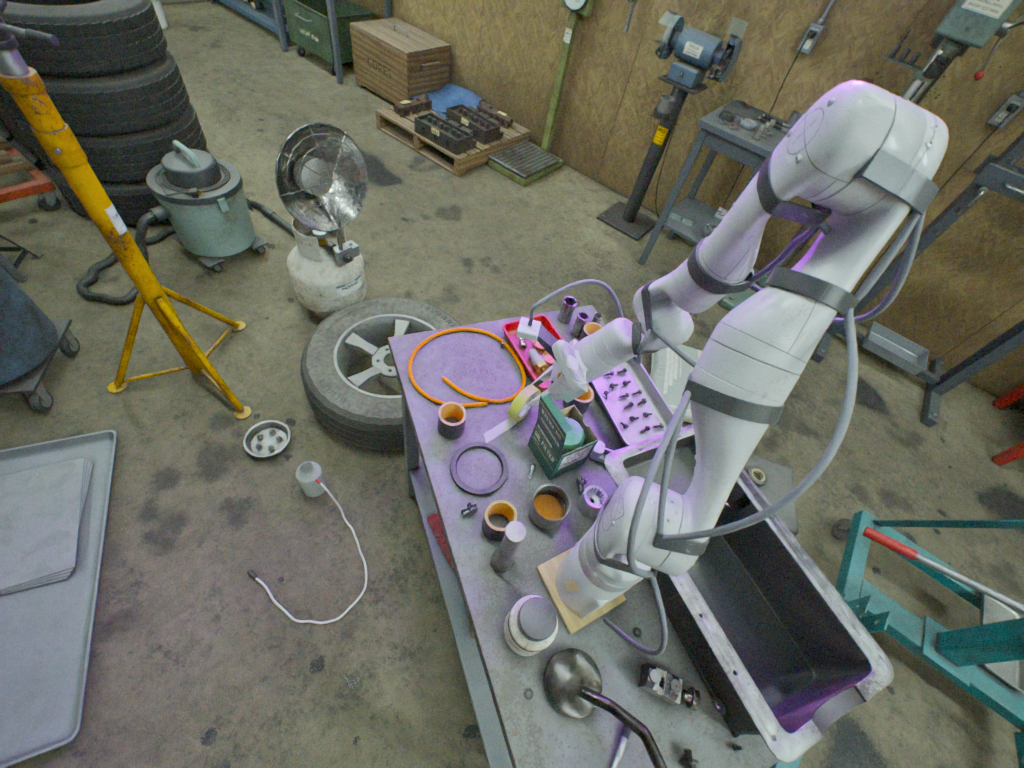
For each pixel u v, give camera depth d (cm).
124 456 153.4
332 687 125.0
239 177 196.4
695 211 268.6
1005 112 193.3
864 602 137.1
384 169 292.9
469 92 349.9
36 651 119.0
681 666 71.0
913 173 36.2
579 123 315.7
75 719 112.4
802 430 215.4
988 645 129.8
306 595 137.5
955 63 197.2
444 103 340.9
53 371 167.8
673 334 64.9
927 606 170.9
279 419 171.7
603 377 104.7
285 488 156.2
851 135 35.5
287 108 319.8
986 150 205.9
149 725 114.1
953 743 143.7
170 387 172.0
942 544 189.3
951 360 259.5
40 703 113.1
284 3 350.4
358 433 158.2
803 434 213.9
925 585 176.2
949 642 140.3
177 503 147.2
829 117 36.8
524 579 74.9
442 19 335.6
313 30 347.5
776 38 228.1
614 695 67.0
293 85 343.1
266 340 193.3
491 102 349.5
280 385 180.9
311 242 173.1
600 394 97.5
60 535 134.4
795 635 75.4
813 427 217.9
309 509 153.2
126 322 186.6
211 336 189.6
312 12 337.7
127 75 184.0
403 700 126.0
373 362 174.5
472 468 85.6
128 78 183.5
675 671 70.4
